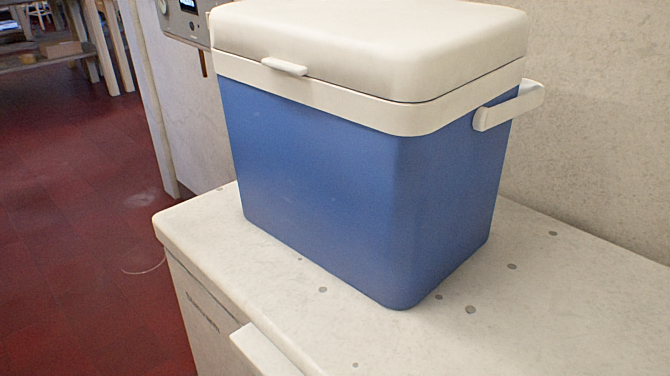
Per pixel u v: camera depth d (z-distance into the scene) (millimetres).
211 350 872
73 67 4523
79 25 3895
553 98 816
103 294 1895
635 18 684
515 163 918
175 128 2192
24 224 2326
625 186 780
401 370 549
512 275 679
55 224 2318
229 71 656
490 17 554
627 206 790
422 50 455
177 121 2142
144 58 2112
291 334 598
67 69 4480
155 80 2158
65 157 2928
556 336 585
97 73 4352
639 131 735
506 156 927
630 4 683
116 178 2688
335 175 588
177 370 1579
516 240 747
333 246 656
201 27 1028
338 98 526
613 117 755
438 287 662
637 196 772
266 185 716
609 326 596
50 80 4213
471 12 579
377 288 624
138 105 3643
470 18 552
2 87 4082
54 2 4234
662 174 733
